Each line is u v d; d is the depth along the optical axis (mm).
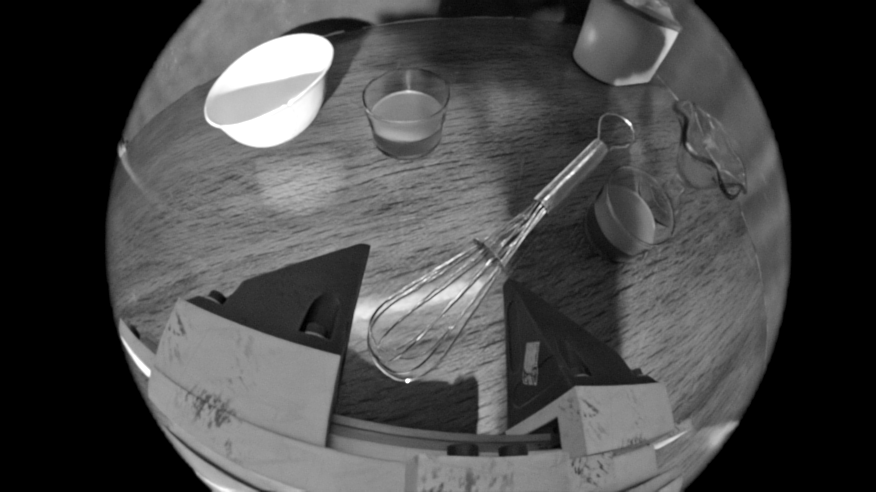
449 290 268
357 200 295
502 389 238
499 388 238
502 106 360
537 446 70
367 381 233
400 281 268
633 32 300
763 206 284
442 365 243
